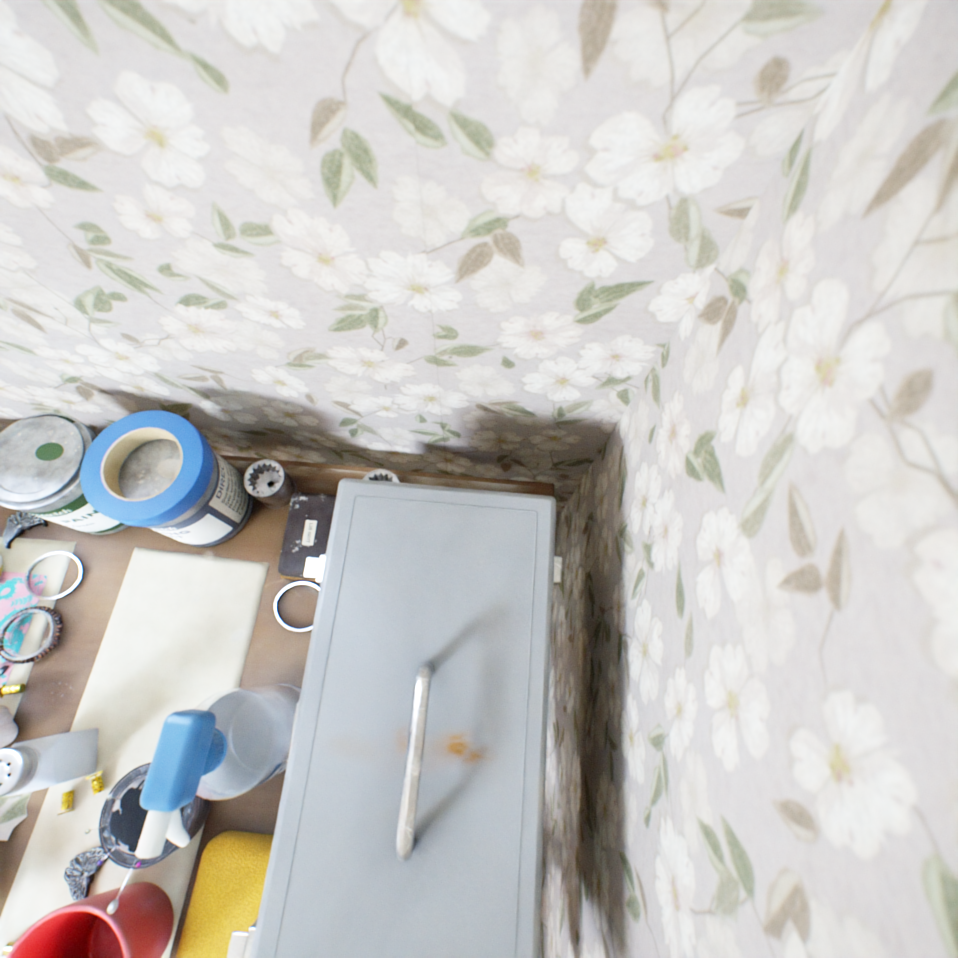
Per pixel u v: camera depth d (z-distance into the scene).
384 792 0.392
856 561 0.197
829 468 0.217
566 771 0.680
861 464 0.199
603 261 0.355
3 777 0.475
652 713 0.393
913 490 0.174
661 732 0.372
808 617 0.222
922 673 0.165
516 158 0.289
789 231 0.263
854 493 0.201
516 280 0.380
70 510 0.564
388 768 0.397
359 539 0.457
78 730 0.574
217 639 0.608
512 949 0.361
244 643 0.607
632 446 0.512
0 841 0.541
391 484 0.476
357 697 0.414
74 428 0.559
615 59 0.238
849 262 0.216
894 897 0.170
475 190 0.311
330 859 0.377
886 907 0.173
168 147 0.302
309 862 0.376
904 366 0.183
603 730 0.523
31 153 0.316
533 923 0.366
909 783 0.167
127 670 0.595
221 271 0.399
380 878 0.374
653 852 0.368
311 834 0.382
